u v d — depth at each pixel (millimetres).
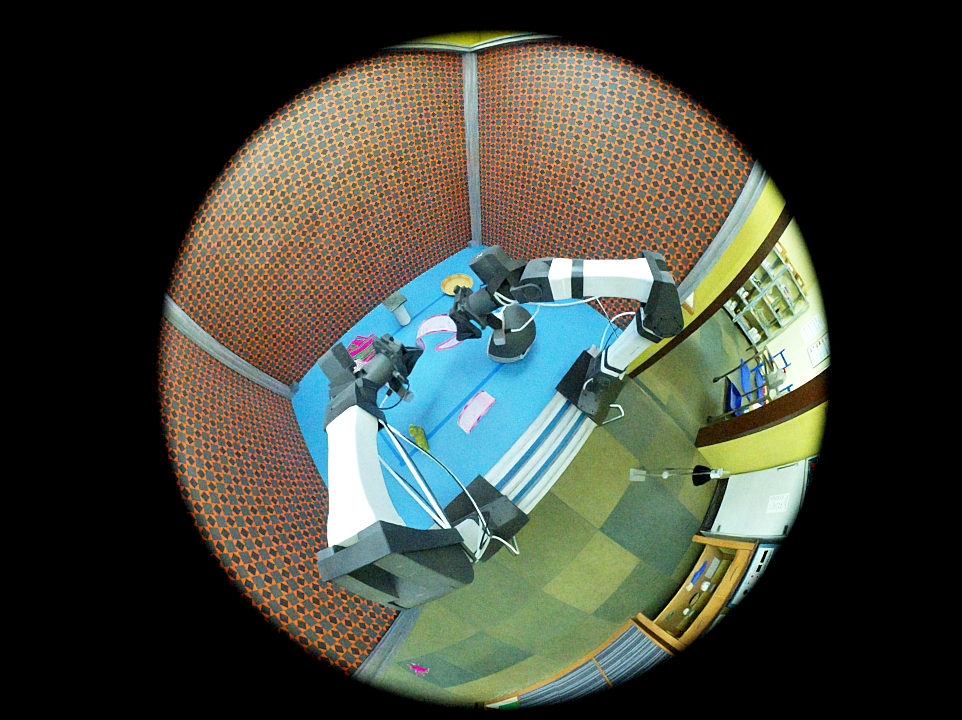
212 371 191
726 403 1114
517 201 654
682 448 1172
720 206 163
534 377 670
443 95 237
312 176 236
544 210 614
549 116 274
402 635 148
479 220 861
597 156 321
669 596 516
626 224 443
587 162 359
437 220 732
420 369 680
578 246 642
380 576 95
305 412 593
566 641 498
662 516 948
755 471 543
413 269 839
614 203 417
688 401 1352
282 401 541
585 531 984
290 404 588
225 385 241
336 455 157
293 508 279
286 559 138
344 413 206
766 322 1319
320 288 529
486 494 476
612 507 1042
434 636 550
